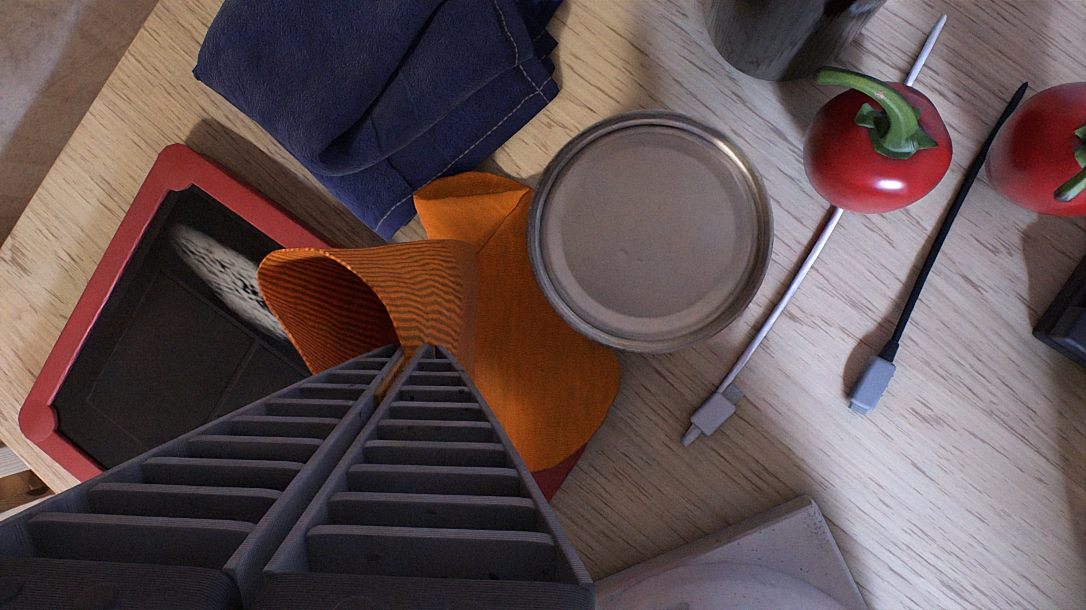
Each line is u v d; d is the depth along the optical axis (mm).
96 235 354
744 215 186
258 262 327
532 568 84
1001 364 285
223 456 111
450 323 190
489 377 299
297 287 208
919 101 227
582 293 194
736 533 292
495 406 304
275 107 300
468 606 70
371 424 116
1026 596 286
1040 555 284
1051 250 280
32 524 87
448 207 302
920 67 284
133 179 349
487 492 101
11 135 390
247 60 304
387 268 180
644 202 191
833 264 295
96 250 354
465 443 109
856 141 225
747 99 299
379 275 173
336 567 86
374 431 116
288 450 110
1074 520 282
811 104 295
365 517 93
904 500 293
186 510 95
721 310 188
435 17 299
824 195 251
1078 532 282
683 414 307
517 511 91
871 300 293
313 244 319
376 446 109
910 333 291
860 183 228
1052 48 278
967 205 285
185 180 329
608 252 193
